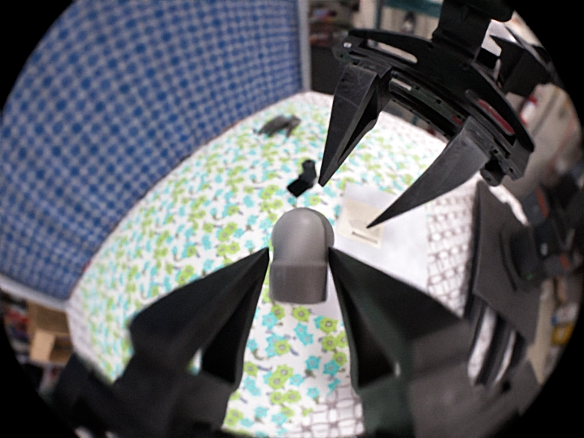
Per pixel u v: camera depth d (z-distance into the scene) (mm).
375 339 52
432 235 294
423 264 265
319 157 437
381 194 358
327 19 929
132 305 258
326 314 245
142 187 429
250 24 341
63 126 129
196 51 305
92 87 148
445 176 57
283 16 372
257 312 256
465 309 194
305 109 607
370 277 54
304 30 447
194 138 497
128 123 287
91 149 232
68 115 130
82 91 131
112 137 271
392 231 309
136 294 272
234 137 533
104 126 235
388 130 507
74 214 240
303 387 184
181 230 353
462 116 52
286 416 154
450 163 54
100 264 314
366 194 361
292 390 182
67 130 144
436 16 350
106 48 111
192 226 356
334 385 180
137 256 324
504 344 98
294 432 135
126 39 137
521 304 116
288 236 86
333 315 243
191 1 168
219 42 328
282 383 189
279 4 321
